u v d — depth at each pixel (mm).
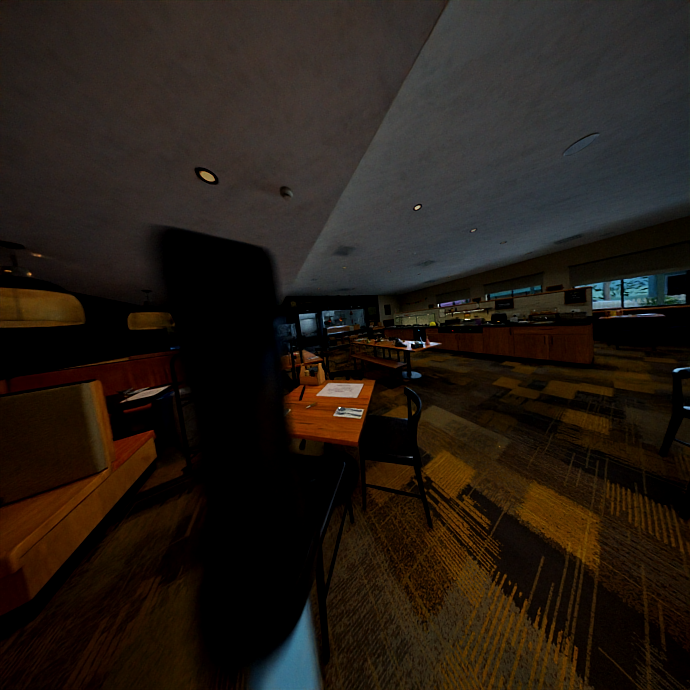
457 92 1113
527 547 865
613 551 820
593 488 1096
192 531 1104
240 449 54
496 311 4474
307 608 82
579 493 1077
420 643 644
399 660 616
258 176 1157
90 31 565
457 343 4797
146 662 667
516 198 2302
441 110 1203
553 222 3139
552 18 862
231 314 55
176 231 50
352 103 826
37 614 817
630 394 2051
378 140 1358
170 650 687
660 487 1061
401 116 1212
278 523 62
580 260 4759
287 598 60
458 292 7781
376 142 1371
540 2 812
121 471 1320
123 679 638
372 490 1241
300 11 571
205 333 50
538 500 1064
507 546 876
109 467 1234
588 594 709
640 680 542
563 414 1828
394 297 10848
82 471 1131
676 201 2865
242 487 55
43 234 1483
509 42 925
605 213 3012
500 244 3967
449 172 1748
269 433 61
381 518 1060
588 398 2064
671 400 1861
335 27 609
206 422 51
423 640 649
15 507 982
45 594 851
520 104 1219
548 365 3249
